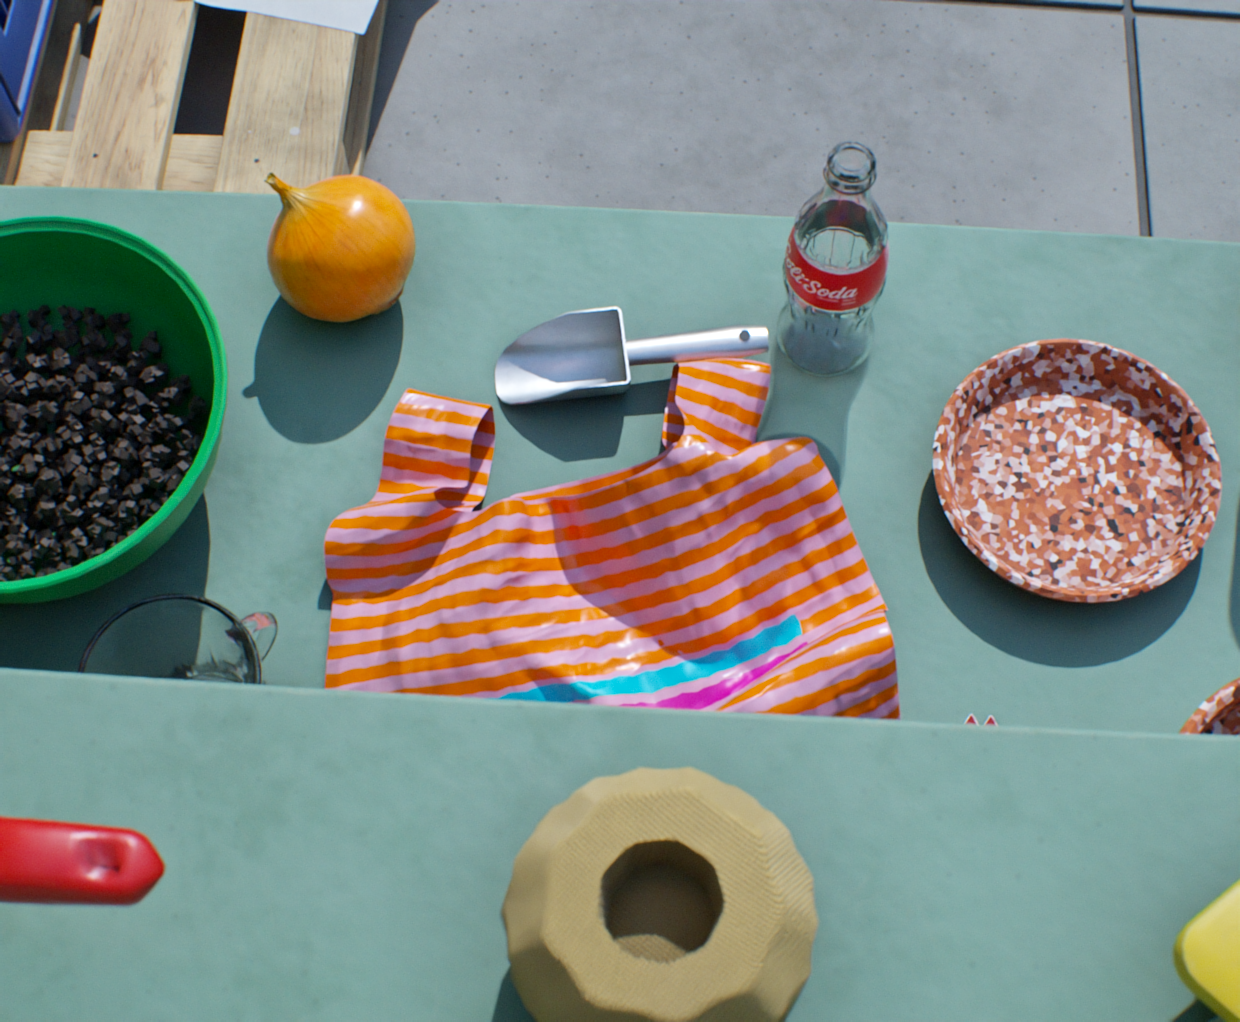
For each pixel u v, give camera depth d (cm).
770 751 57.4
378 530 96.2
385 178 210.5
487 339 104.2
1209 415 102.1
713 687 95.7
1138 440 100.7
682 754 57.3
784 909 48.6
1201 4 220.1
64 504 94.6
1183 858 55.9
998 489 99.6
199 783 57.0
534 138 212.6
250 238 106.9
